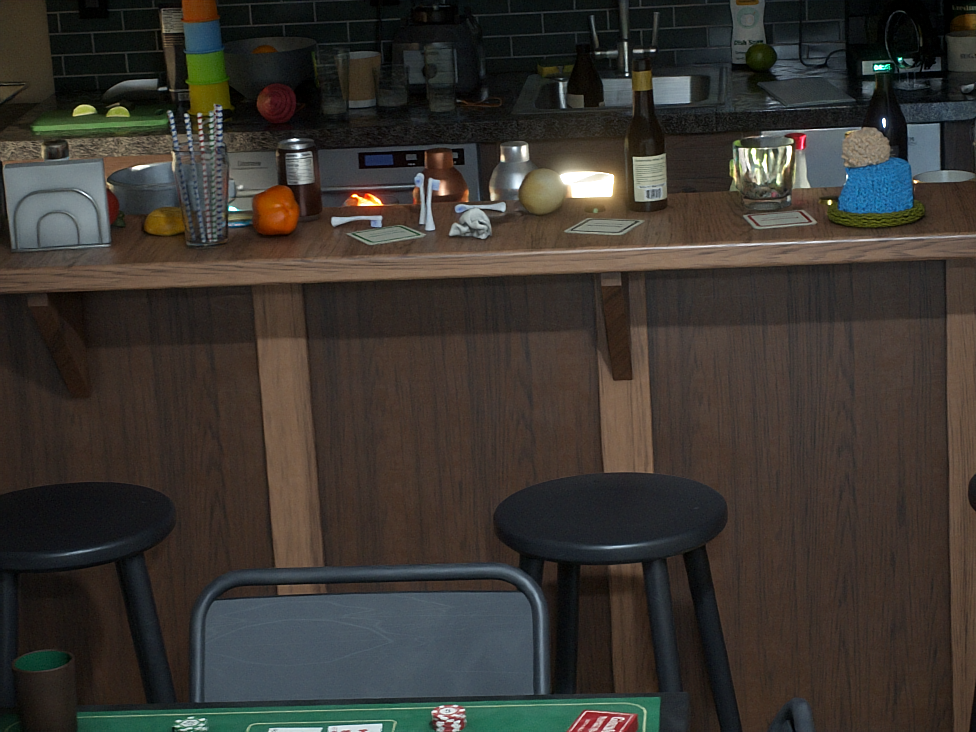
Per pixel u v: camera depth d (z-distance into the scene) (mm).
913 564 4432
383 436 4455
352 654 3580
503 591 3571
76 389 4442
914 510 4408
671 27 6525
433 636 3572
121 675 4606
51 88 6709
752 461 4411
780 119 5928
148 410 4480
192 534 4529
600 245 4093
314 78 6633
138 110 6312
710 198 4359
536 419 4425
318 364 4433
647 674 4509
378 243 4189
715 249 4070
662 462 4425
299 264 4133
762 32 6428
